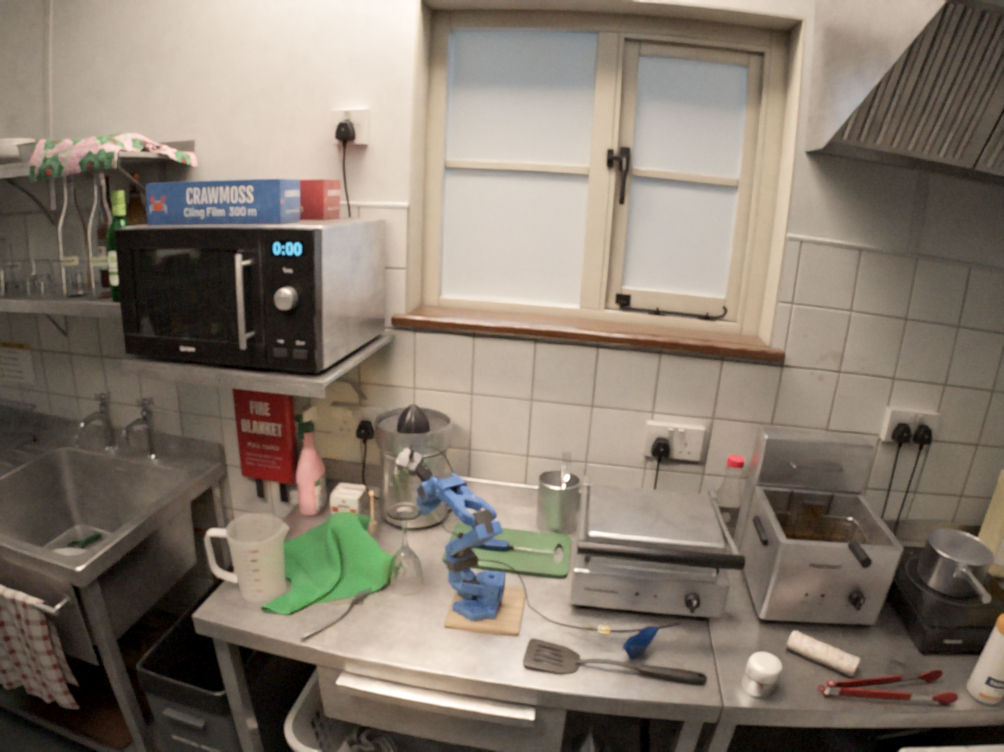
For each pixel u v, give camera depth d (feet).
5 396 6.043
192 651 4.933
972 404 4.387
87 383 5.739
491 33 4.592
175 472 5.397
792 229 4.275
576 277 5.127
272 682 4.848
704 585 3.659
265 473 5.505
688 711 3.110
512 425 5.099
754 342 4.684
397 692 3.303
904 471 4.666
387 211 4.706
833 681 3.075
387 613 3.748
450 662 3.365
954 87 3.242
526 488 5.152
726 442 4.851
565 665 3.366
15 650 3.968
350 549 4.067
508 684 3.228
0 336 5.787
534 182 4.934
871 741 4.939
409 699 3.268
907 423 4.452
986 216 3.944
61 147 3.981
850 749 5.104
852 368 4.490
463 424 5.165
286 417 5.279
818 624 3.722
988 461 4.502
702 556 3.405
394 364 5.098
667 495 4.272
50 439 5.782
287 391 3.807
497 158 4.918
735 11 3.862
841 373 4.522
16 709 4.792
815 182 4.135
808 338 4.481
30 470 5.192
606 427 4.973
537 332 4.710
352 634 3.526
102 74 4.694
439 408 5.155
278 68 4.480
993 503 4.260
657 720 5.545
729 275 4.873
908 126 3.598
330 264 3.749
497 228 5.102
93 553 3.964
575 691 3.185
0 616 3.842
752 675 3.107
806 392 4.614
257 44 4.436
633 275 5.067
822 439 4.135
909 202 4.040
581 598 3.823
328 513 4.883
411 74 4.359
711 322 4.947
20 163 4.044
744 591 4.104
